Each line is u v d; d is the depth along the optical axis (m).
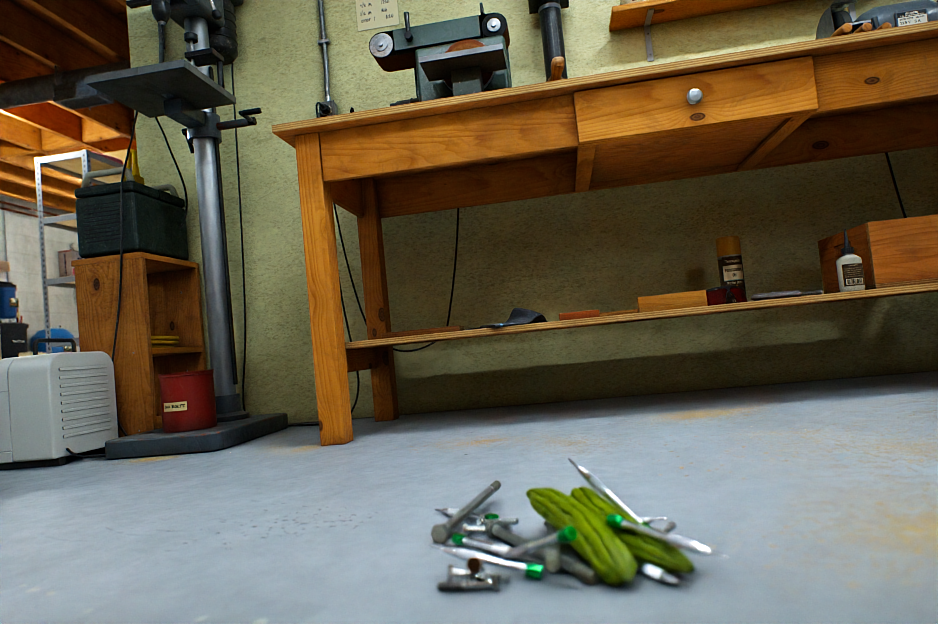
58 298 7.107
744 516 0.681
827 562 0.534
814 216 1.991
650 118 1.458
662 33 2.082
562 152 1.980
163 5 1.889
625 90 1.469
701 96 1.413
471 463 1.142
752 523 0.655
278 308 2.254
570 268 2.101
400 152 1.567
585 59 2.117
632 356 2.061
